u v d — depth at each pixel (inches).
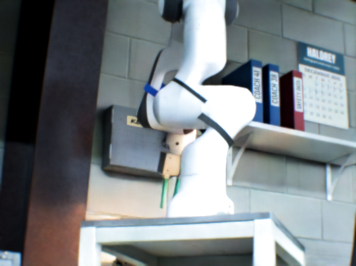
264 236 59.20
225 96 72.31
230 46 138.73
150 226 62.67
